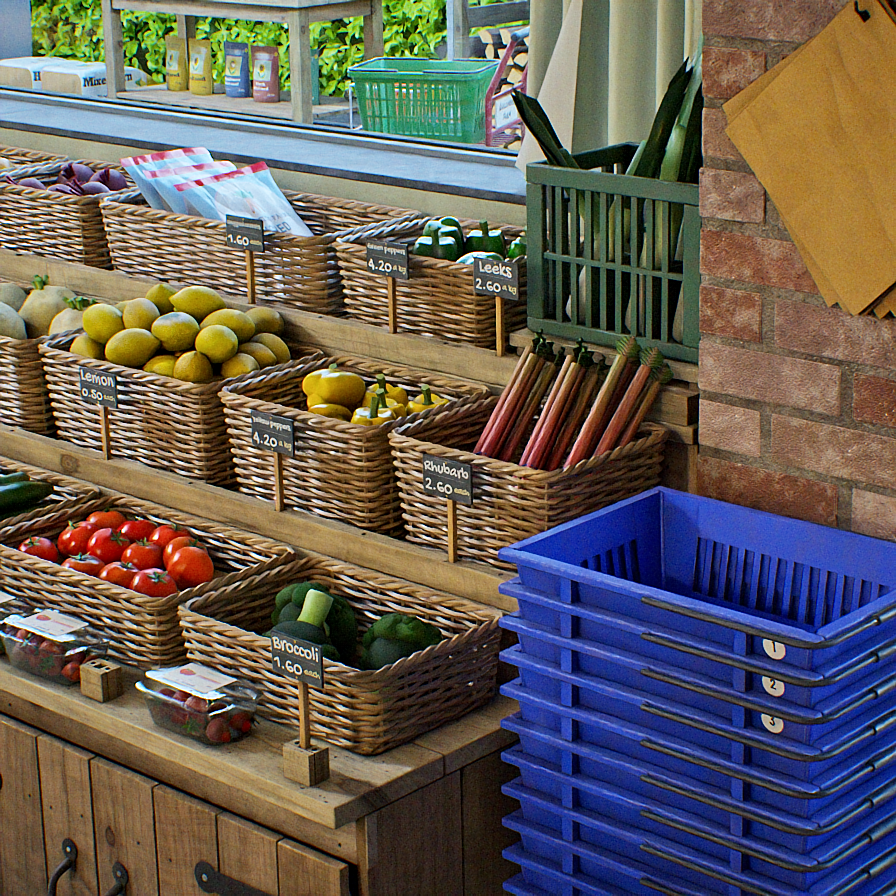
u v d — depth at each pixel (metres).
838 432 2.704
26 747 2.934
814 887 2.393
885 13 2.497
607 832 2.545
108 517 3.158
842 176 2.584
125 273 3.703
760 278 2.732
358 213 3.629
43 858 2.968
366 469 2.956
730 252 2.754
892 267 2.567
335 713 2.637
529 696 2.583
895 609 2.360
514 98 2.985
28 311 3.616
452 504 2.804
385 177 3.609
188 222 3.534
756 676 2.365
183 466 3.223
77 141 4.137
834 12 2.573
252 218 3.386
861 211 2.578
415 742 2.664
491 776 2.704
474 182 3.527
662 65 3.274
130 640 2.892
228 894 2.696
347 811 2.517
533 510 2.756
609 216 3.041
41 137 4.209
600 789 2.539
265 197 3.644
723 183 2.736
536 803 2.614
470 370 3.137
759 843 2.401
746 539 2.677
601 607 2.499
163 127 4.143
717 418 2.829
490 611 2.760
